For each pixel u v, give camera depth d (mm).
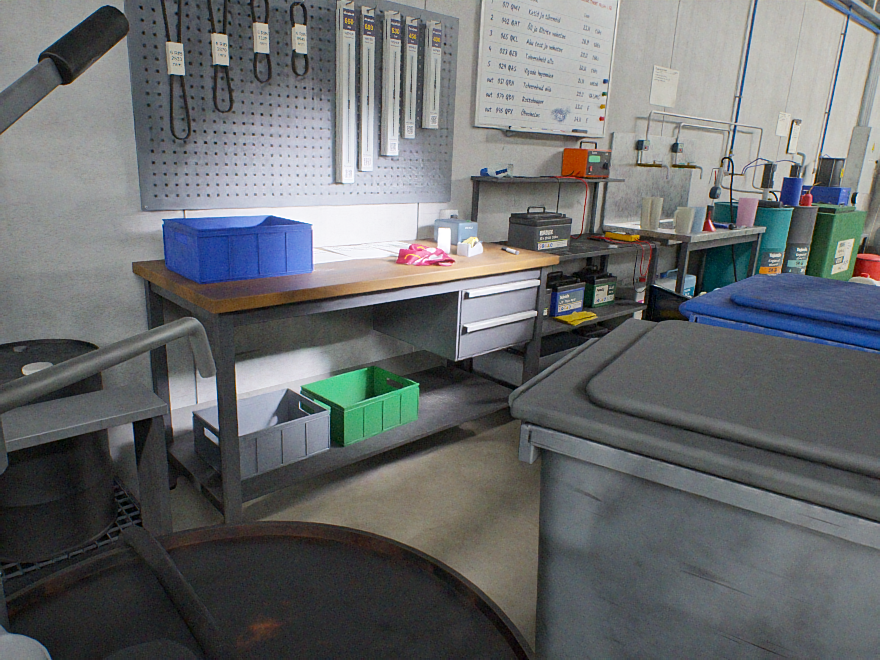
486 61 3135
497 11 3108
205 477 2155
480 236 3421
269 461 2204
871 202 8725
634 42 3989
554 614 940
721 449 750
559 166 3755
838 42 6448
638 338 1198
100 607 635
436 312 2589
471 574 2030
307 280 2040
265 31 2277
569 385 935
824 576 715
